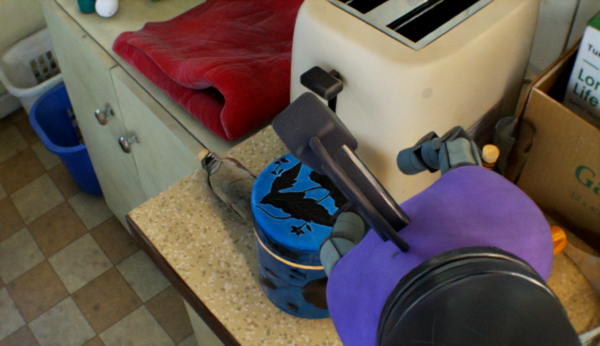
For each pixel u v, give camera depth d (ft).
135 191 4.199
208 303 1.816
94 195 5.912
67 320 4.994
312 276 1.596
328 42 1.682
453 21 1.692
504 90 1.985
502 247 0.633
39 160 6.227
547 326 0.447
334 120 0.649
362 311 0.705
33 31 6.385
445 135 0.962
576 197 1.865
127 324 4.991
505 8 1.754
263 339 1.738
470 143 0.926
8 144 6.393
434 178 1.941
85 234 5.601
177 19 3.428
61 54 3.993
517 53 1.899
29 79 6.454
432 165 1.020
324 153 0.621
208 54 3.147
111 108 3.572
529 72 2.519
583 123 1.693
